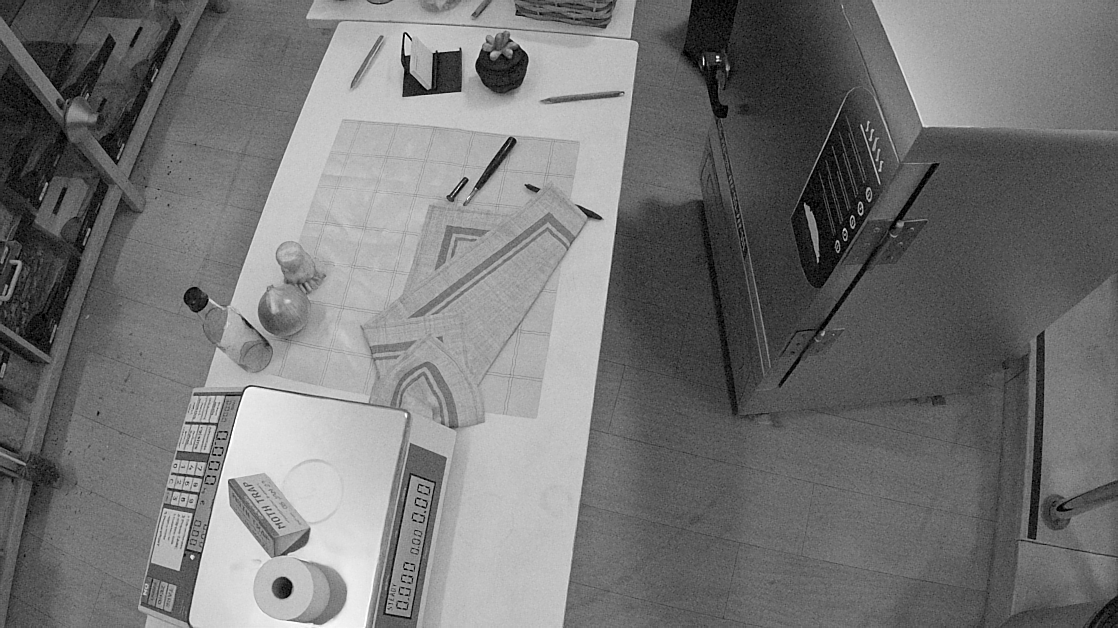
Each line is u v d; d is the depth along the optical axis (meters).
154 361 1.947
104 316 2.005
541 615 0.922
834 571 1.724
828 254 1.110
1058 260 1.113
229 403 0.940
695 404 1.905
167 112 2.326
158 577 0.868
